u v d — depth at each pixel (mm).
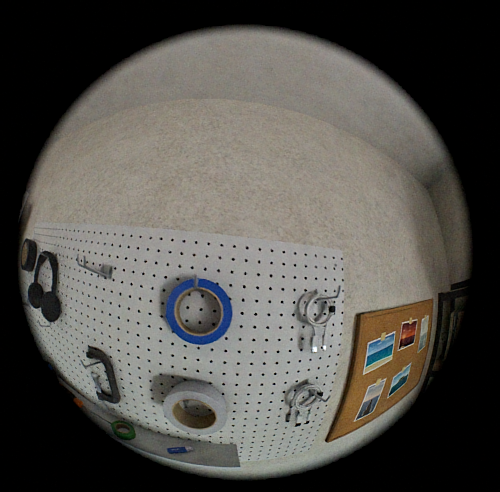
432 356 302
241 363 274
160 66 303
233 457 150
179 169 398
